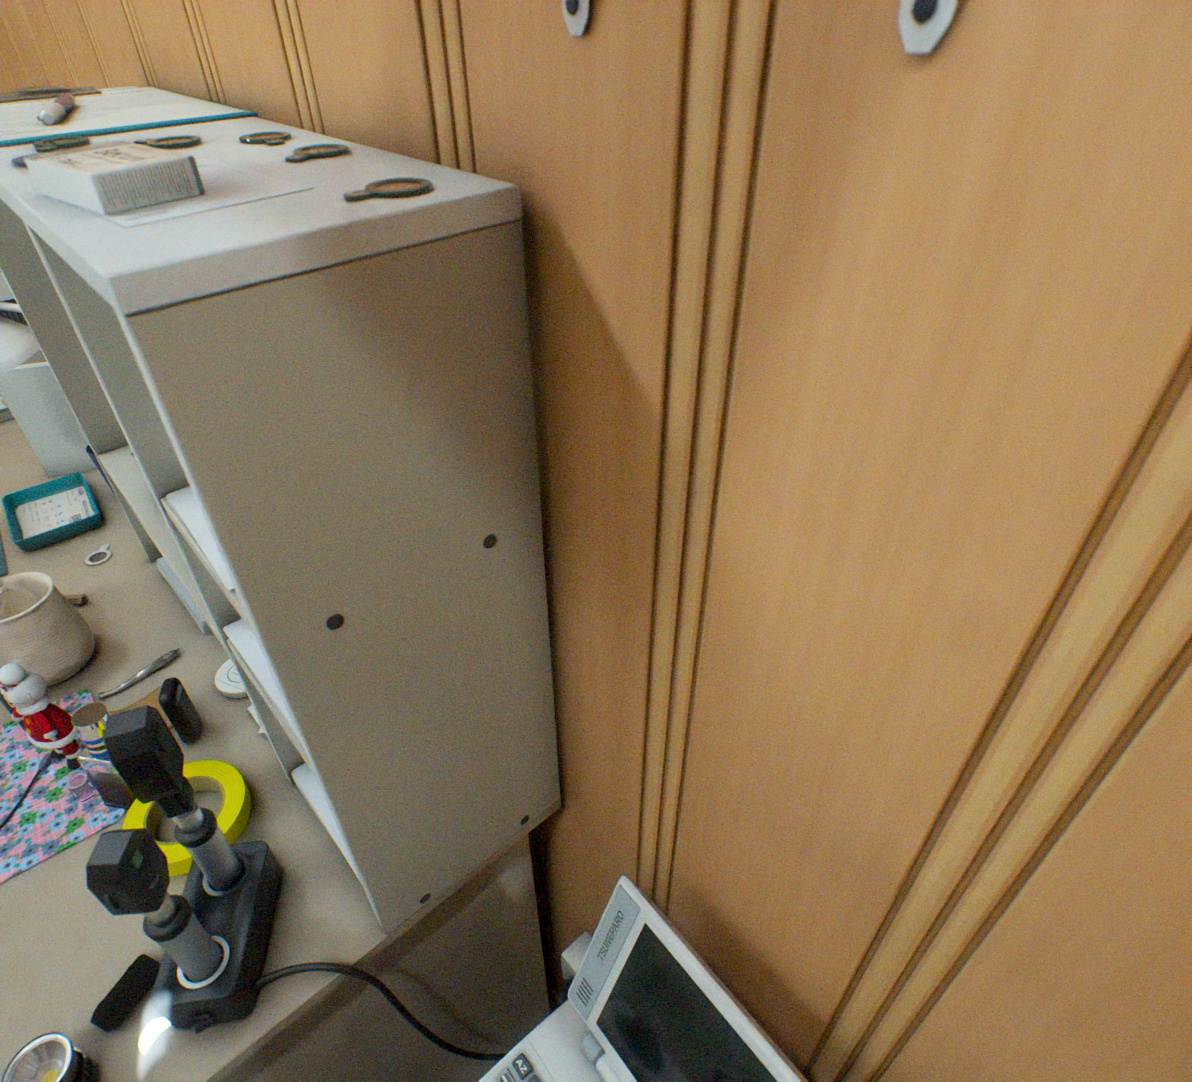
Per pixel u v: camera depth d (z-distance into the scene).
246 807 0.782
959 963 0.429
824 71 0.268
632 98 0.339
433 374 0.429
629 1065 0.611
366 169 0.452
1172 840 0.293
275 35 0.575
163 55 0.784
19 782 0.825
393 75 0.476
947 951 0.428
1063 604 0.288
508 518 0.531
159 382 0.331
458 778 0.644
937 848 0.399
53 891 0.727
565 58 0.359
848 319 0.303
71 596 1.058
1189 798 0.280
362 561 0.458
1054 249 0.237
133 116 0.635
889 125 0.259
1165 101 0.202
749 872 0.569
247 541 0.398
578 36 0.347
